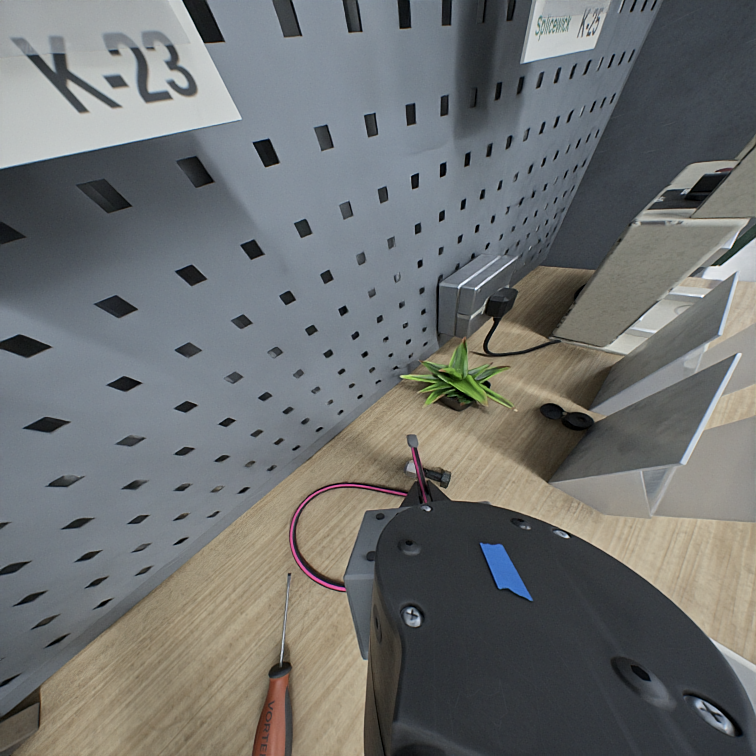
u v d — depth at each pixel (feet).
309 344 0.641
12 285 0.273
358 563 0.378
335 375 0.804
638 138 1.179
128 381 0.543
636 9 0.782
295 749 0.558
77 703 0.686
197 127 0.212
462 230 0.826
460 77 0.499
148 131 0.196
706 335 0.568
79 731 0.647
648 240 0.758
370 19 0.351
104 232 0.296
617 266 0.859
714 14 0.872
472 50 0.484
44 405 0.350
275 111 0.338
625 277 0.872
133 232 0.312
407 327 0.952
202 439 0.579
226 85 0.295
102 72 0.169
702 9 0.876
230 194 0.356
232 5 0.266
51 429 0.482
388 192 0.539
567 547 0.188
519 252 1.331
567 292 1.550
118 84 0.175
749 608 0.567
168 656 0.716
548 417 0.936
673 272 0.786
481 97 0.564
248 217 0.388
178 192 0.319
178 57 0.186
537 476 0.850
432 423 1.083
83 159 0.258
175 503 0.639
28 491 0.397
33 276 0.279
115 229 0.301
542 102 0.727
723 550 0.639
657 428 0.515
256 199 0.381
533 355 1.241
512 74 0.588
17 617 0.514
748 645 0.533
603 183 1.367
